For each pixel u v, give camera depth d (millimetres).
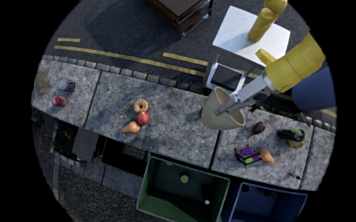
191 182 1171
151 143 800
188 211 975
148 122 812
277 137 751
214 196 1016
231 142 769
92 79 867
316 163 716
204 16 1851
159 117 810
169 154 787
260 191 1082
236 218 1004
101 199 1731
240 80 1600
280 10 503
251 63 812
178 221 836
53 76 899
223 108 414
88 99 855
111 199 1723
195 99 804
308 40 212
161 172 1197
